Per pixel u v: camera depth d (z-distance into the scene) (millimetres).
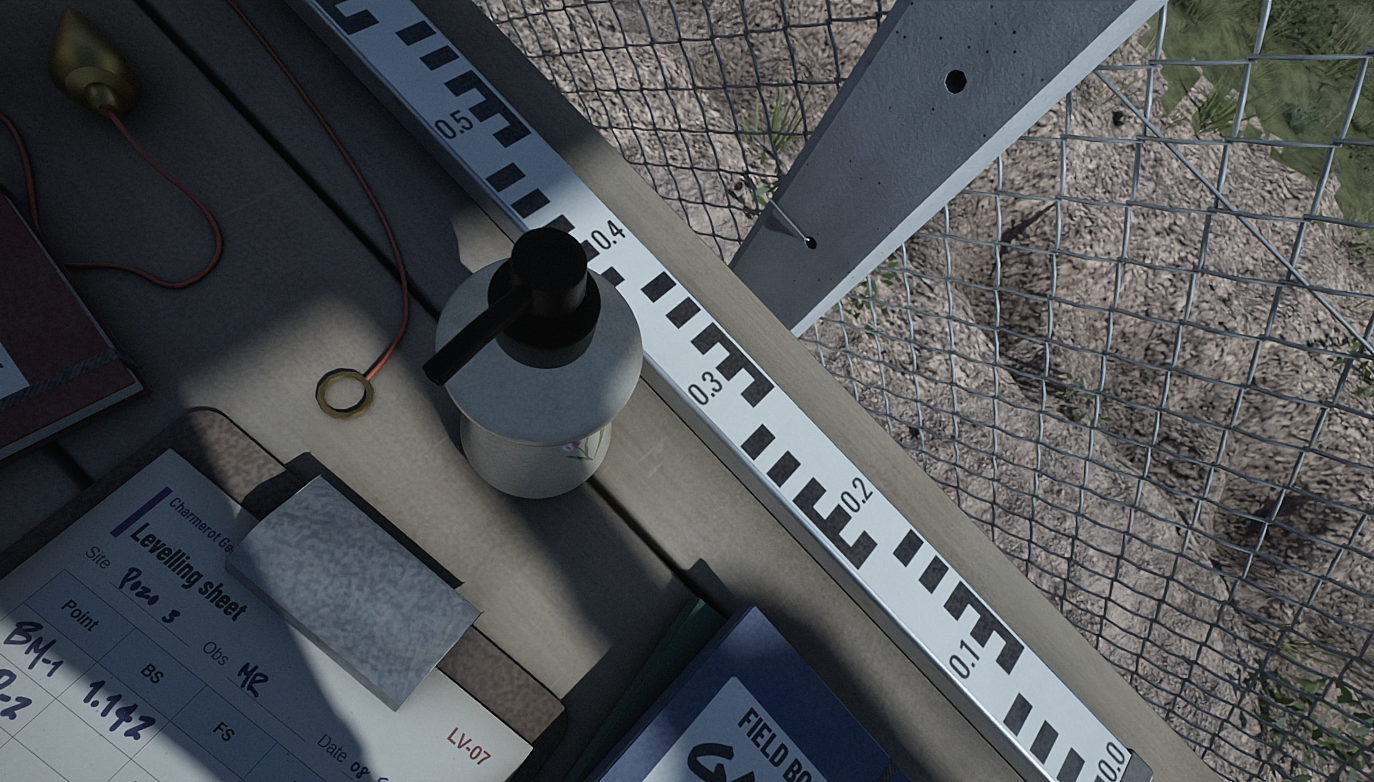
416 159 328
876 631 322
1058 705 311
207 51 313
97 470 248
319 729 239
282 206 301
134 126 292
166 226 283
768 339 357
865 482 318
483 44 363
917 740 311
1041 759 300
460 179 321
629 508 305
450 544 277
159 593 237
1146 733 350
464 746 250
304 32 332
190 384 267
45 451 246
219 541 248
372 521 257
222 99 309
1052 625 354
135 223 280
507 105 325
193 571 242
